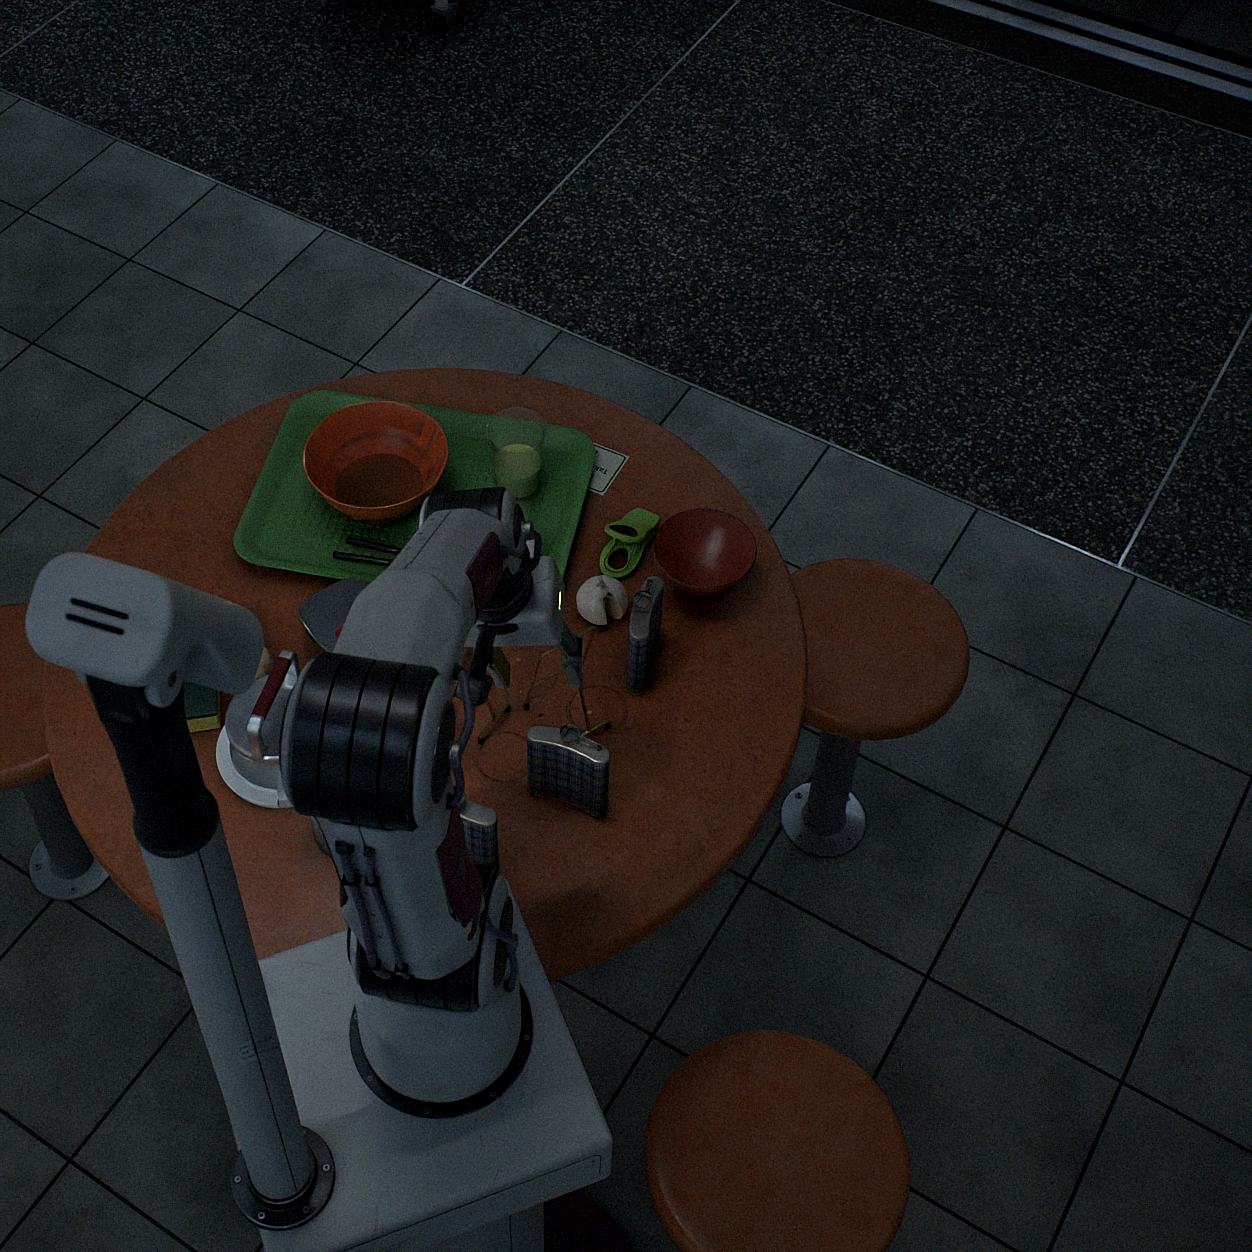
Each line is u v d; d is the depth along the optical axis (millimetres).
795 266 3567
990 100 3917
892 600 2420
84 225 3707
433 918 1234
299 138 3886
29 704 2341
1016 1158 2369
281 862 1821
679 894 1786
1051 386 3325
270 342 3457
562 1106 1503
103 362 3431
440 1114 1500
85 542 3128
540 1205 1758
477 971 1375
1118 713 2836
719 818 1843
